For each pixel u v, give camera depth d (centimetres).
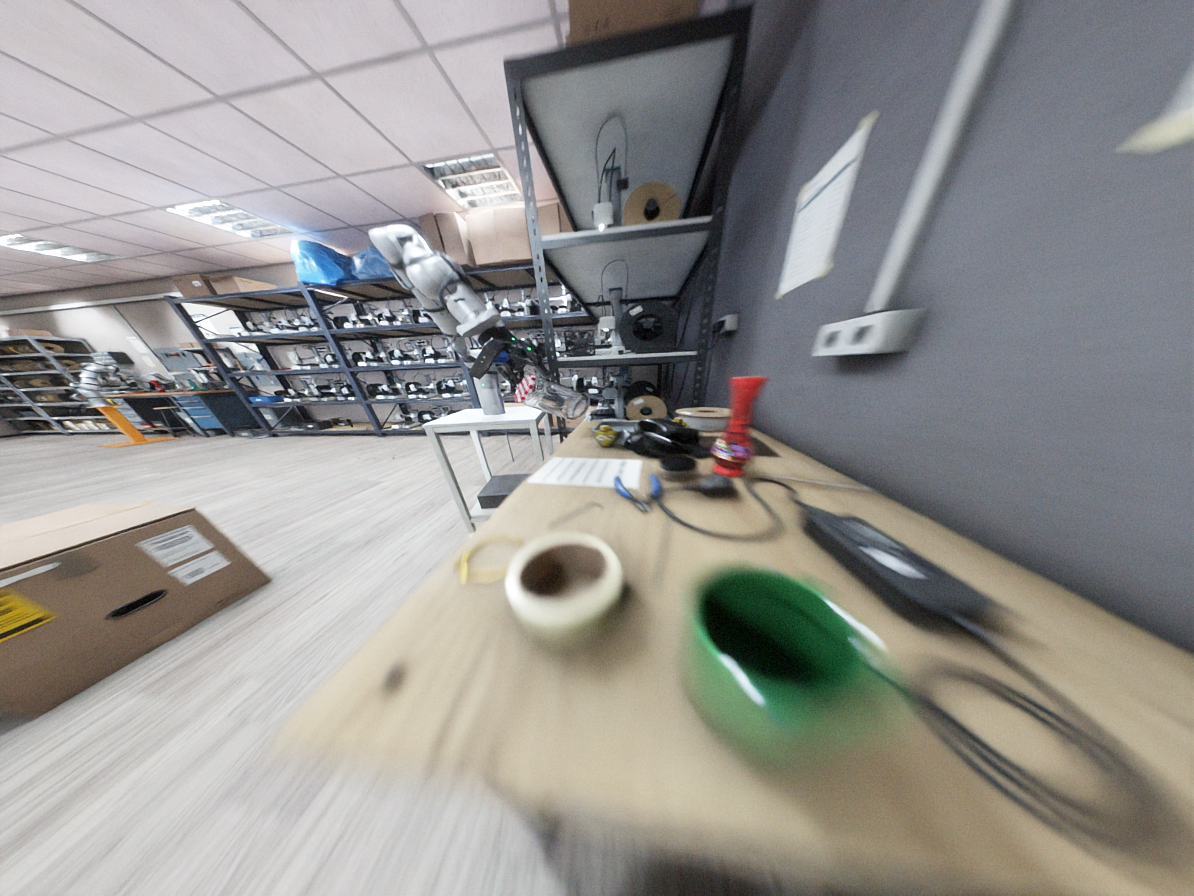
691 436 62.6
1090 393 22.1
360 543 129.7
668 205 90.6
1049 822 11.4
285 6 102.6
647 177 107.9
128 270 326.4
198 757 57.4
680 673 17.7
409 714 16.2
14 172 174.6
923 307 35.1
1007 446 27.1
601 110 79.1
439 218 222.4
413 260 50.0
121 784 54.0
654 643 19.7
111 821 49.4
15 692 63.2
